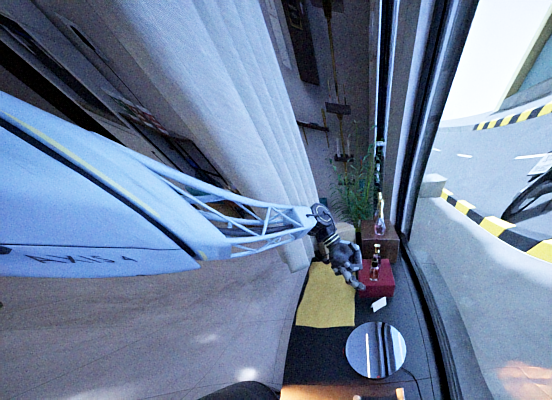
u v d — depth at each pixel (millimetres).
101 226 163
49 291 1434
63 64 2127
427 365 506
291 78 2023
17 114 158
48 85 2323
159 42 349
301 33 1855
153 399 938
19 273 171
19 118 158
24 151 151
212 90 366
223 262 1852
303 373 493
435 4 549
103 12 401
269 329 1217
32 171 149
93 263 176
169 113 2334
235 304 1394
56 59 2121
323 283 730
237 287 1549
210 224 194
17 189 149
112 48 2194
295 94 2064
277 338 1169
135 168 176
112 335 1202
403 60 672
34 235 160
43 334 1218
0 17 2137
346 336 573
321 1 1691
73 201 154
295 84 2036
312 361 518
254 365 1029
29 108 163
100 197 157
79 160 161
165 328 1230
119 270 184
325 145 2246
